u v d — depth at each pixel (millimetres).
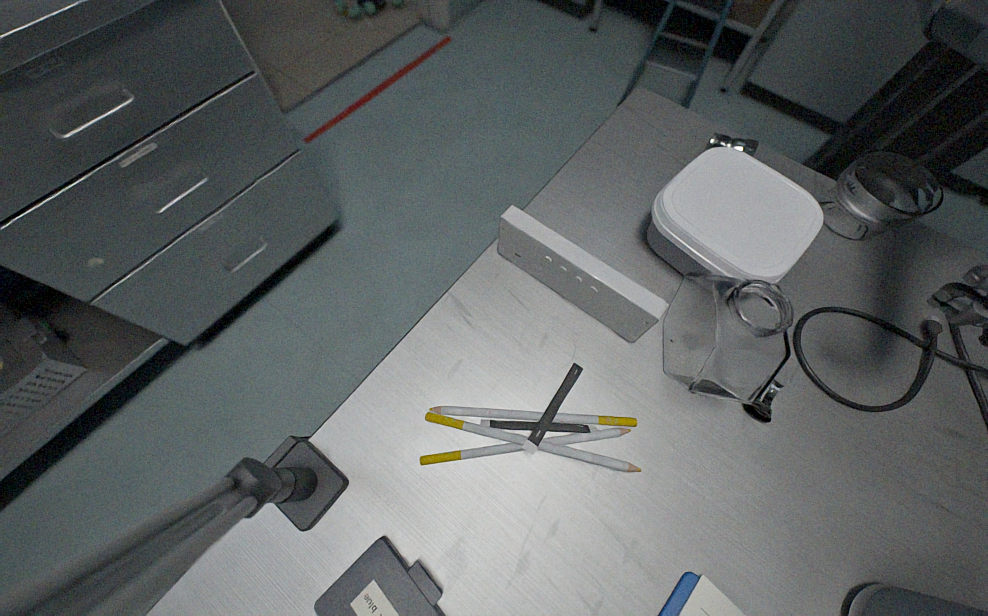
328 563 307
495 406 363
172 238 970
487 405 363
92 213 805
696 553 317
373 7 2117
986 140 748
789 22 1601
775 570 313
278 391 1263
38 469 1147
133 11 670
